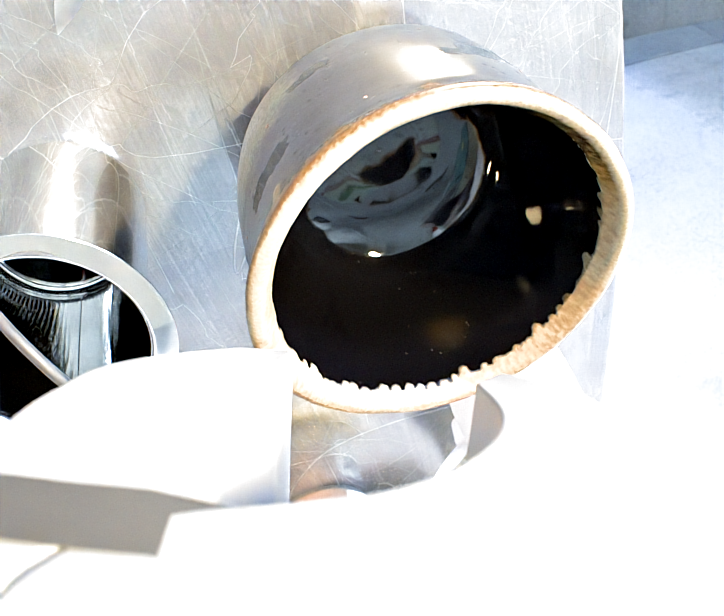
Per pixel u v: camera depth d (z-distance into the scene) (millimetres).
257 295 150
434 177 236
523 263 220
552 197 205
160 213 227
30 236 139
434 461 416
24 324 212
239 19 184
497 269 229
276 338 169
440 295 237
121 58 180
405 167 231
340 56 162
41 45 167
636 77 1077
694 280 743
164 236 235
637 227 827
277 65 200
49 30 164
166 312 170
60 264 225
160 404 71
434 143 225
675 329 705
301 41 196
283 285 204
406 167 231
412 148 225
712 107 970
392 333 226
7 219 155
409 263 246
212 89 199
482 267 234
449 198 241
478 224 239
